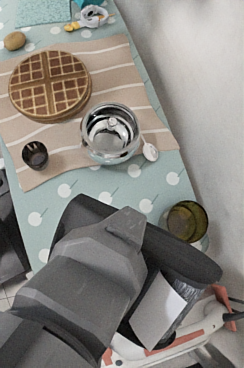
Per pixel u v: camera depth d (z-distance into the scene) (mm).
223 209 570
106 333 116
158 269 200
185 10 453
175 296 182
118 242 158
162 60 634
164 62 627
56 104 548
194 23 445
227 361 731
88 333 115
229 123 459
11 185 543
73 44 625
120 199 562
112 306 133
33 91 548
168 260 191
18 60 601
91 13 630
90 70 614
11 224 1185
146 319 199
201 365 702
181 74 568
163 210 567
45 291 122
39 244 526
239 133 439
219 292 466
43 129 573
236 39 357
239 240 533
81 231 164
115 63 625
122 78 619
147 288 206
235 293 599
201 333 397
